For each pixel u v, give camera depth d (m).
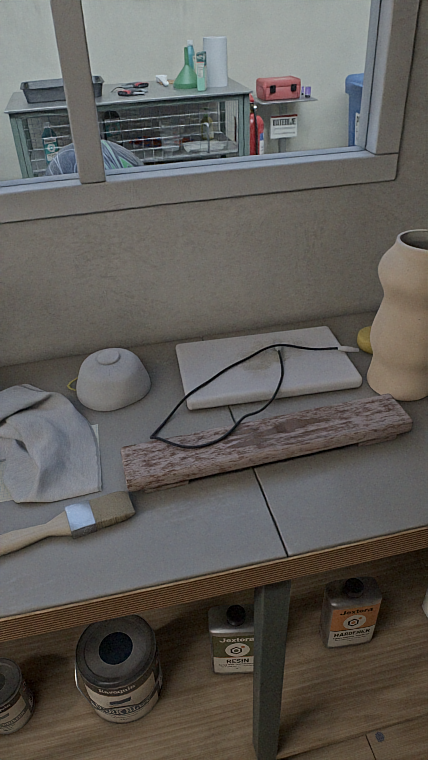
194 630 1.280
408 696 1.142
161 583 0.615
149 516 0.691
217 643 1.117
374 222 0.983
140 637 1.110
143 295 0.964
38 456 0.744
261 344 0.960
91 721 1.125
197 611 1.319
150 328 1.004
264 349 0.925
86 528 0.664
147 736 1.099
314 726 1.103
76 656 1.081
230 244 0.946
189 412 0.852
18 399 0.830
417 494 0.703
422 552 1.429
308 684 1.171
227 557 0.638
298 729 1.099
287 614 0.768
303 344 0.955
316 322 1.056
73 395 0.898
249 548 0.647
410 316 0.779
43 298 0.926
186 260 0.945
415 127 0.900
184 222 0.906
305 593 1.347
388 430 0.764
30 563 0.640
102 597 0.606
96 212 0.865
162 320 1.000
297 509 0.691
